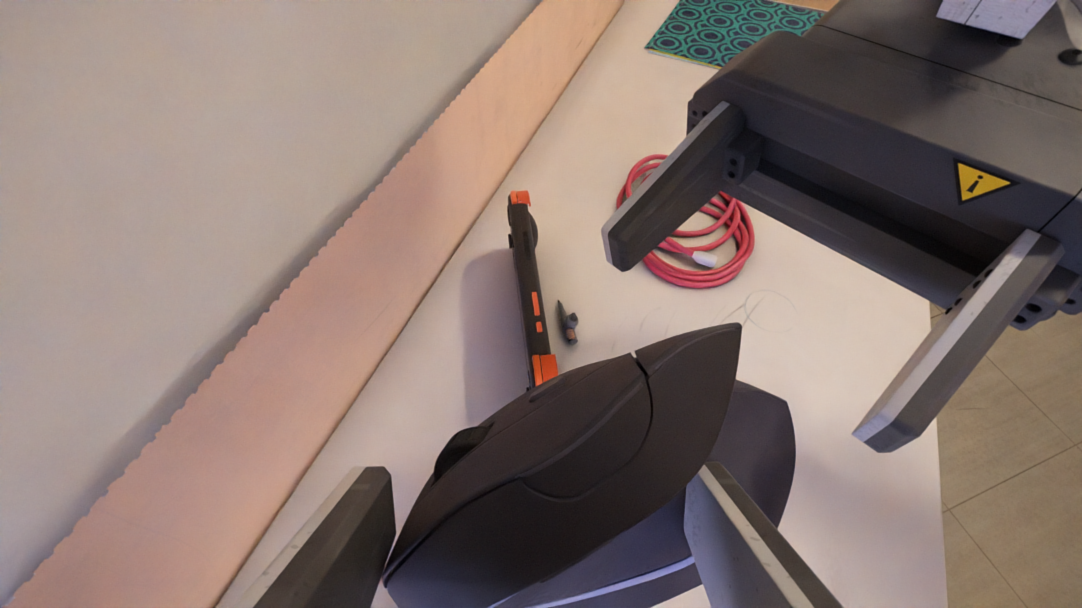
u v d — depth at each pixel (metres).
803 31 0.788
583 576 0.115
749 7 0.832
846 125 0.134
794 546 0.358
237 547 0.341
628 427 0.085
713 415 0.089
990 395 1.370
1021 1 0.126
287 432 0.353
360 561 0.096
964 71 0.133
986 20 0.133
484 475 0.092
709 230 0.529
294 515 0.365
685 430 0.088
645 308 0.477
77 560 0.232
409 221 0.418
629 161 0.603
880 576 0.348
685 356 0.085
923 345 0.129
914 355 0.130
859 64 0.139
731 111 0.156
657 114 0.660
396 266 0.422
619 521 0.087
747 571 0.085
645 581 0.122
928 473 0.390
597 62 0.733
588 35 0.730
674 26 0.790
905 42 0.142
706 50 0.749
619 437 0.085
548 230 0.535
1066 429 1.316
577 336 0.458
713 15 0.814
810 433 0.408
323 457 0.390
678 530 0.123
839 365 0.445
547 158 0.604
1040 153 0.113
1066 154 0.112
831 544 0.359
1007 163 0.114
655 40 0.766
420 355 0.444
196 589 0.315
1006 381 1.396
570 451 0.084
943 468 1.250
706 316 0.473
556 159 0.603
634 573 0.121
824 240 0.172
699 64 0.733
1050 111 0.121
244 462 0.320
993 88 0.128
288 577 0.076
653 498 0.087
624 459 0.085
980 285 0.116
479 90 0.462
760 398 0.141
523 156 0.605
